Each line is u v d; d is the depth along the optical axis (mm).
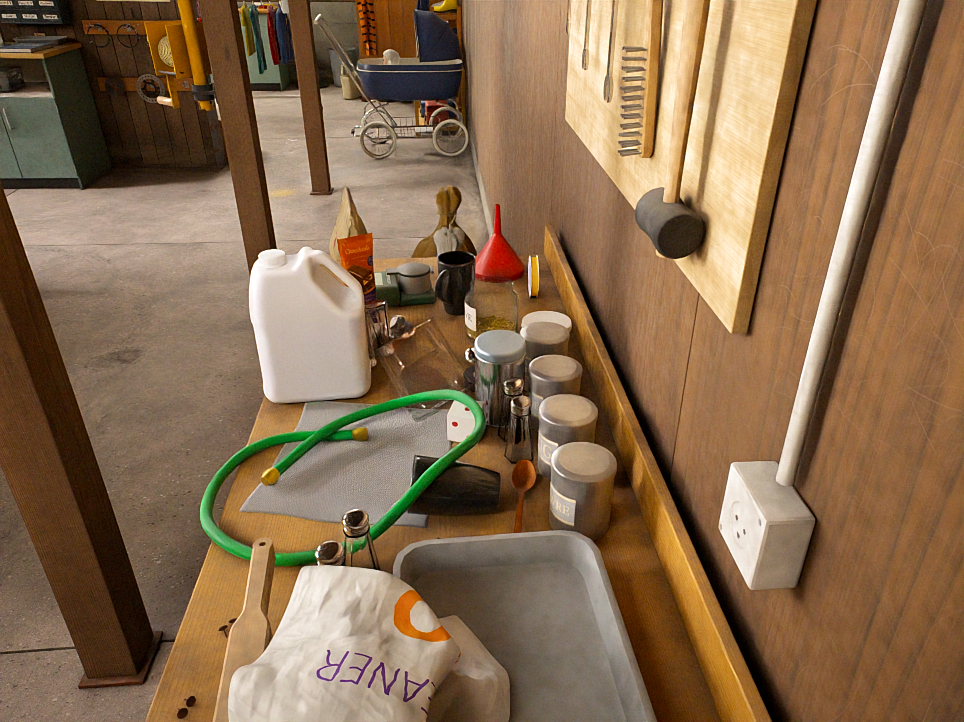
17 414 1425
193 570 2125
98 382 3030
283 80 8900
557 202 1918
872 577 556
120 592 1725
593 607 893
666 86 936
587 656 839
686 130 785
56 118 5076
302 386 1271
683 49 751
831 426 604
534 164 2336
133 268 4078
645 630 875
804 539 640
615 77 1193
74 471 1531
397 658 686
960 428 457
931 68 473
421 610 760
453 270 1542
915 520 503
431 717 730
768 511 638
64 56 5179
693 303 917
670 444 1031
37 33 5324
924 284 485
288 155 6213
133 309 3627
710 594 819
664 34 938
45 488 1516
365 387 1299
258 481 1119
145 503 2379
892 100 491
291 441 1196
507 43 3033
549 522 1032
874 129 502
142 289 3834
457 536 1013
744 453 779
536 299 1681
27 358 1377
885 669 546
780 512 636
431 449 1184
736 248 733
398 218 4807
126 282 3912
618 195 1274
